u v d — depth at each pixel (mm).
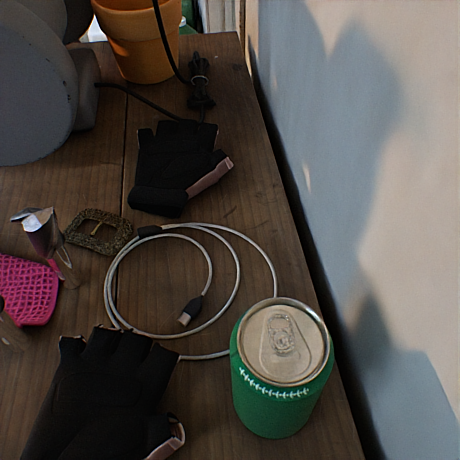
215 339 374
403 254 257
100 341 342
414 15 215
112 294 406
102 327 384
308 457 312
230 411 334
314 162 428
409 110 230
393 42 239
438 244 217
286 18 474
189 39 742
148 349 347
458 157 192
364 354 346
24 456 293
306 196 476
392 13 237
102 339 342
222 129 572
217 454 315
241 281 413
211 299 401
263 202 482
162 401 340
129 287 411
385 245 281
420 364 251
